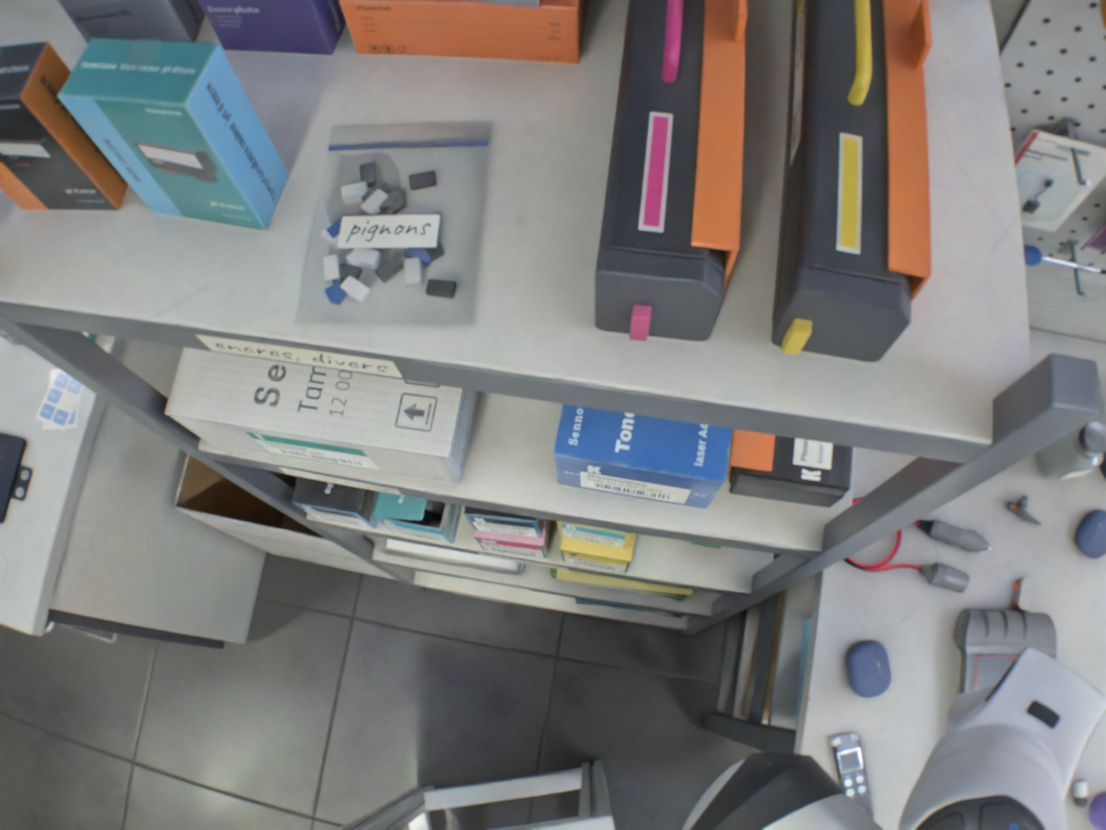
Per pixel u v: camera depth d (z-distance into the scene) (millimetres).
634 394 389
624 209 349
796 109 393
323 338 403
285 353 420
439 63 456
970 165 418
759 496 677
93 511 1144
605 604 1587
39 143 373
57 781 1665
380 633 1758
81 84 334
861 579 870
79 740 1697
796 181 370
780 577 819
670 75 365
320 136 444
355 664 1738
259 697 1721
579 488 698
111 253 428
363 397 640
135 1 433
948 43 447
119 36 462
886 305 329
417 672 1726
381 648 1747
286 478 1840
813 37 379
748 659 1537
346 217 412
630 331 377
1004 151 420
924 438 375
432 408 633
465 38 440
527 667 1719
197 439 724
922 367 381
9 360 1132
